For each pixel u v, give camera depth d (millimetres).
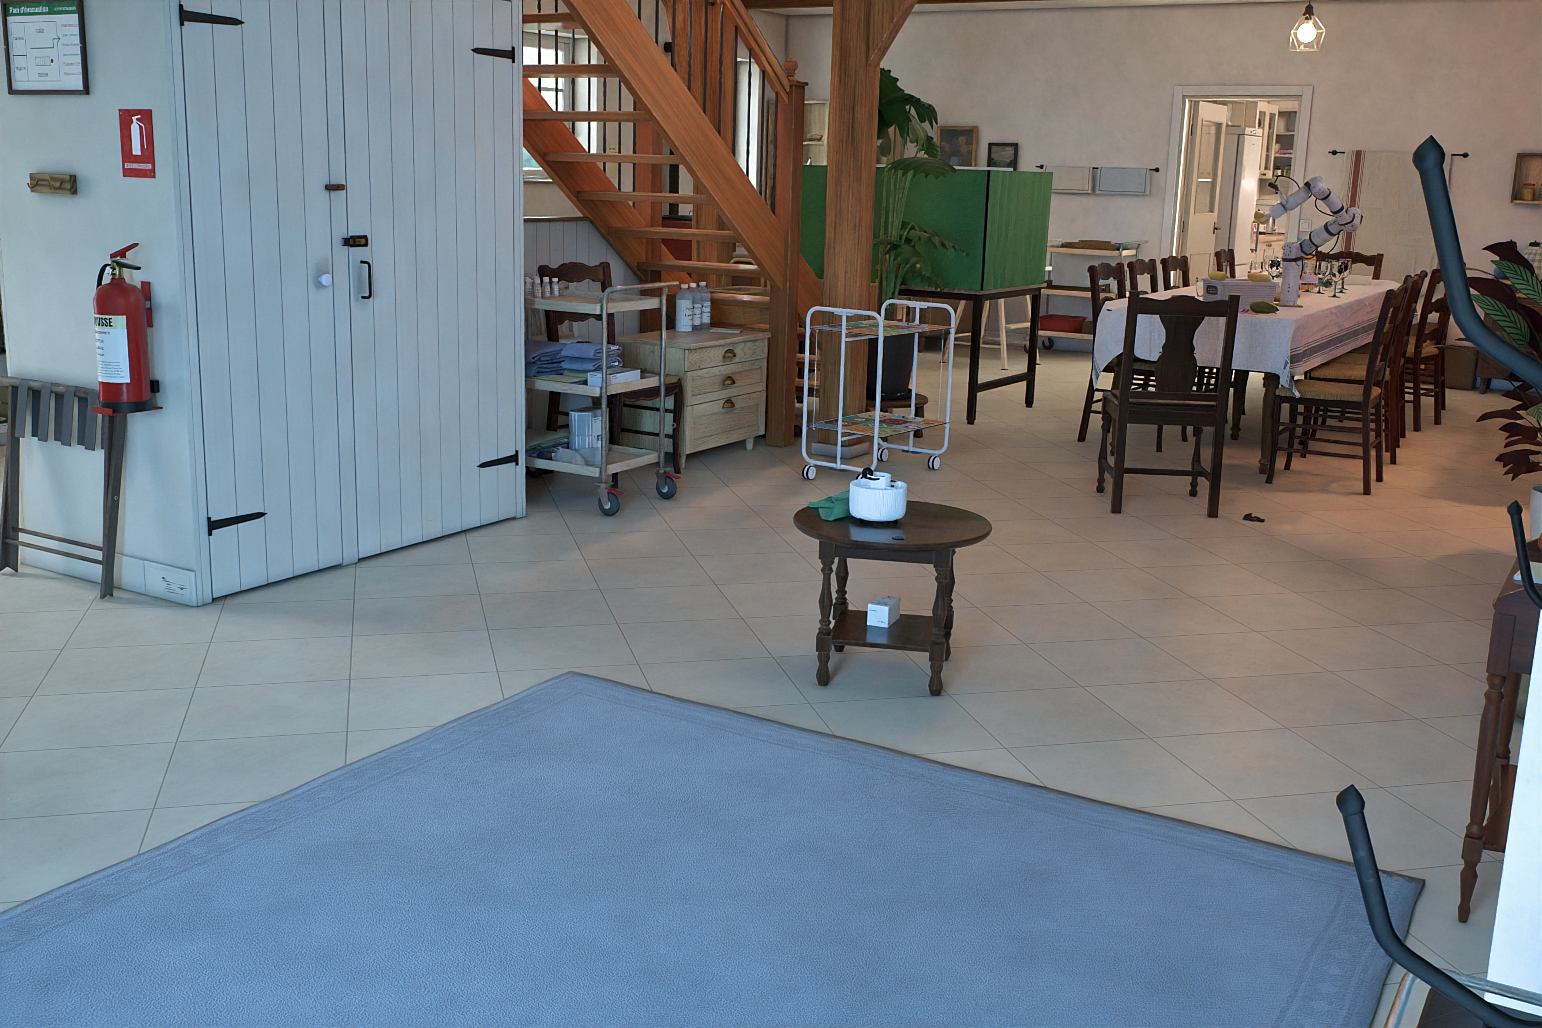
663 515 6225
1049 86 12271
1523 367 600
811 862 3135
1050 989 2673
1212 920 2940
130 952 2704
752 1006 2591
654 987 2641
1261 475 7460
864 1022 2552
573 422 6441
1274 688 4320
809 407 9164
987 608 5031
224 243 4686
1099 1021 2576
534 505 6336
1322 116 11261
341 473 5237
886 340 7966
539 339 7167
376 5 5083
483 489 5889
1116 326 7560
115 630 4527
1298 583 5464
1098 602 5141
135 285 4577
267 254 4834
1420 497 7046
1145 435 8524
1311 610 5122
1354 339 8665
